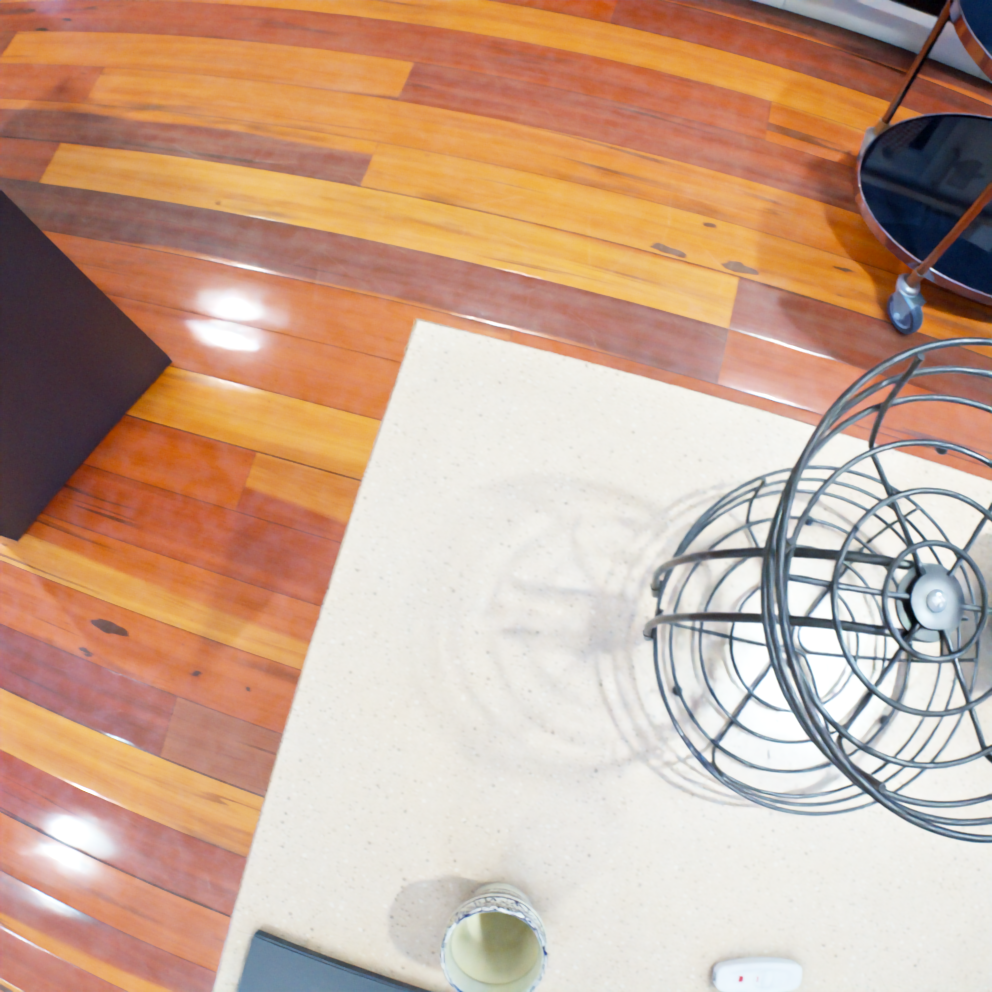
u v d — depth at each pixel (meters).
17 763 1.572
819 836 0.671
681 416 0.760
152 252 1.828
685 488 0.745
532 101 1.887
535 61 1.917
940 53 1.875
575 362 0.775
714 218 1.801
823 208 1.803
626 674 0.710
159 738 1.581
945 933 0.643
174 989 1.460
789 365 1.717
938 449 0.406
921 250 1.579
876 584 0.720
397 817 0.688
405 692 0.712
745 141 1.849
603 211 1.811
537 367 0.775
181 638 1.626
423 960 0.659
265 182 1.859
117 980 1.463
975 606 0.386
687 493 0.744
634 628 0.719
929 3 1.673
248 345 1.764
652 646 0.651
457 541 0.740
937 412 1.685
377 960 0.659
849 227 1.791
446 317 1.762
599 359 1.731
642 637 0.717
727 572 0.713
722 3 1.956
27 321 1.281
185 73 1.954
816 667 0.705
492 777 0.694
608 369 0.772
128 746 1.578
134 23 2.014
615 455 0.754
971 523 0.729
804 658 0.699
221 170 1.873
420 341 0.784
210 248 1.823
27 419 1.446
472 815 0.687
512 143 1.860
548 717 0.704
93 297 1.389
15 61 2.013
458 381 0.774
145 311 1.793
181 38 1.987
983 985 0.627
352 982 0.643
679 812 0.682
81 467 1.715
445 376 0.775
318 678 0.717
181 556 1.664
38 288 1.253
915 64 1.446
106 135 1.919
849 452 0.748
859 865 0.663
